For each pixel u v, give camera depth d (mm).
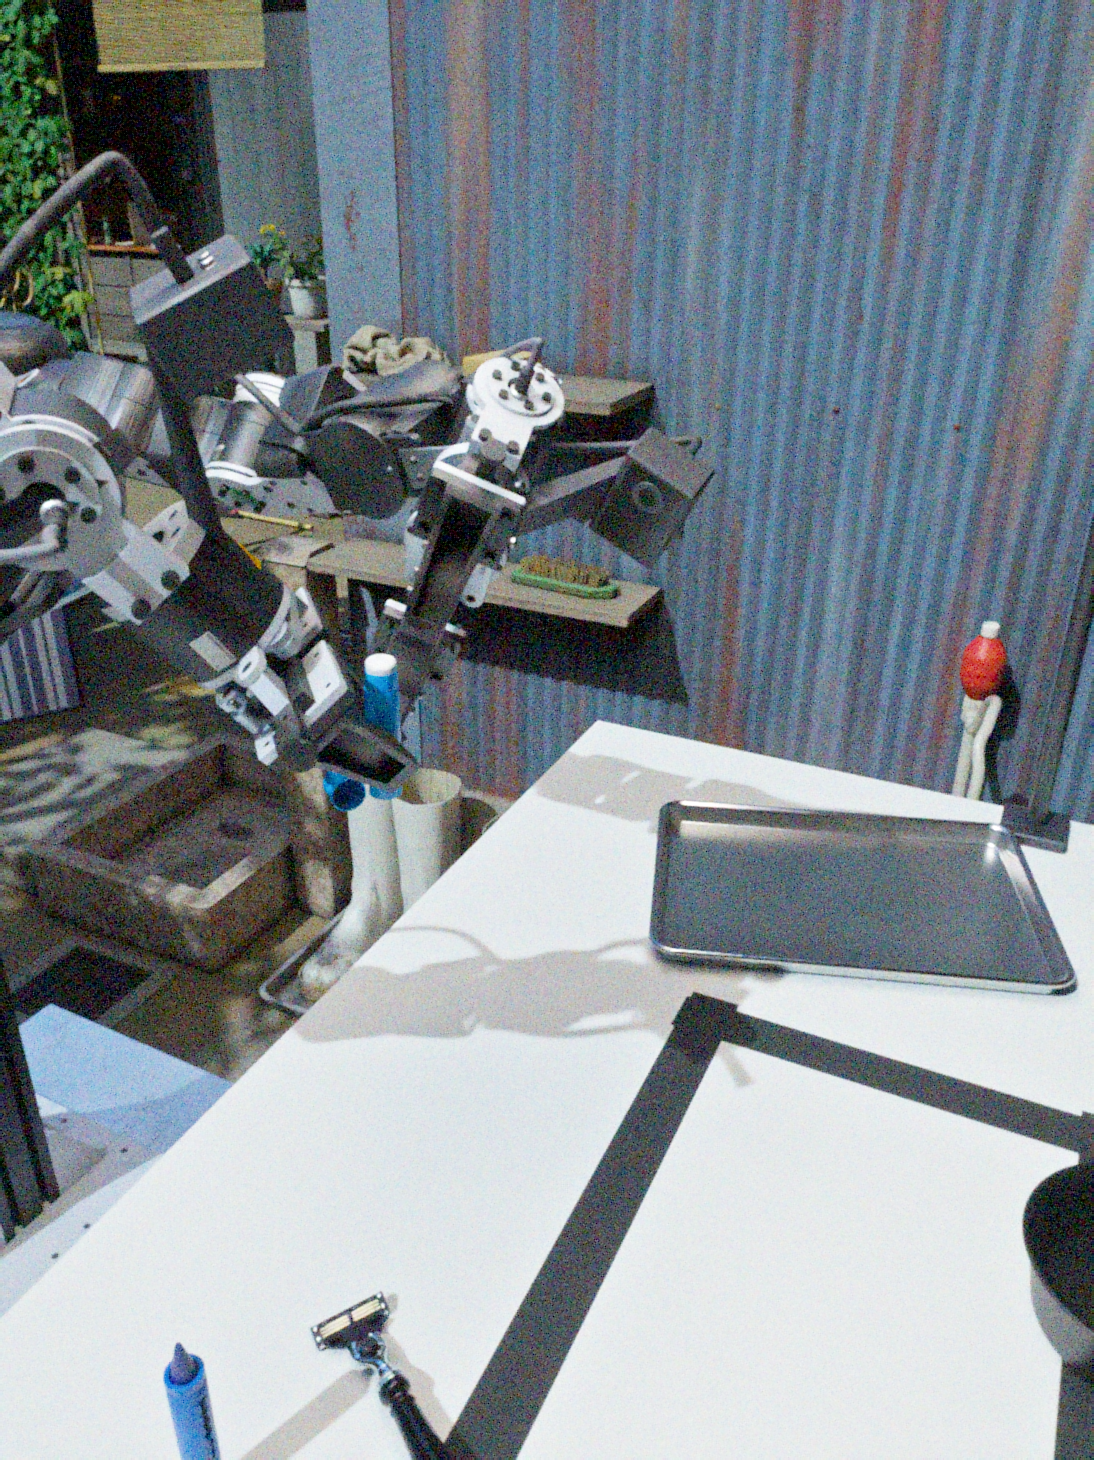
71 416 419
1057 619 1542
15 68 5127
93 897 2160
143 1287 665
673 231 1568
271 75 6553
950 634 1616
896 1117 786
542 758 2022
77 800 2461
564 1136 769
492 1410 601
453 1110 789
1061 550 1511
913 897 1016
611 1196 725
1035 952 947
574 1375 619
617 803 1161
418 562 617
